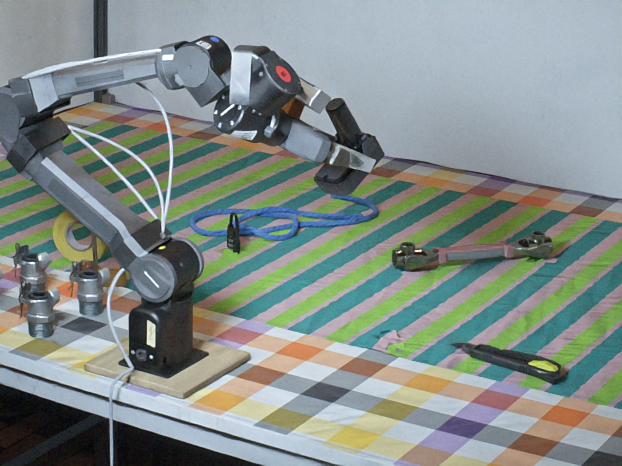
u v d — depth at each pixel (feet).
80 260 8.367
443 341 7.853
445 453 6.765
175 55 7.113
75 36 11.342
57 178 7.469
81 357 7.563
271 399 7.218
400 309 8.216
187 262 7.391
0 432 13.127
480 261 8.863
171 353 7.372
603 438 6.904
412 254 8.638
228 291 8.379
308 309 8.188
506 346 7.808
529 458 6.729
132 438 12.501
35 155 7.477
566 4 9.852
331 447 6.797
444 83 10.330
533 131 10.079
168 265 7.266
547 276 8.671
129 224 7.418
